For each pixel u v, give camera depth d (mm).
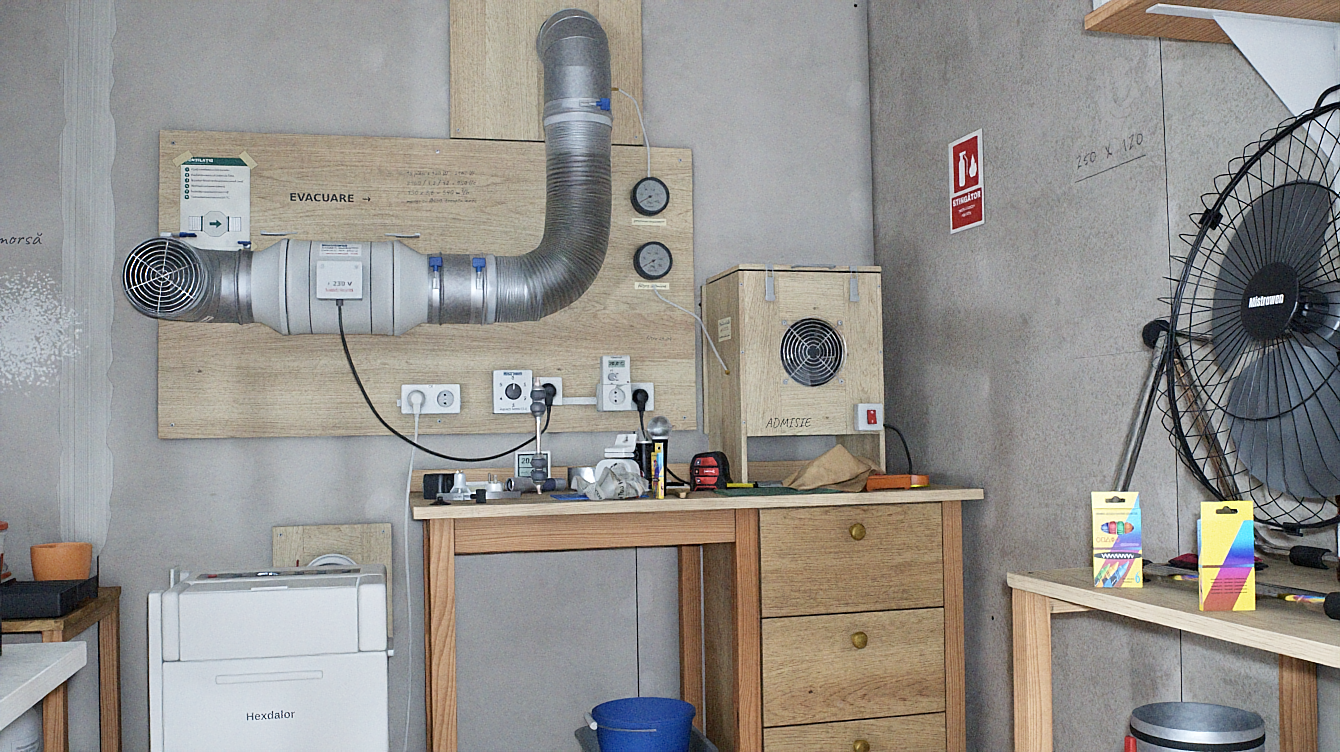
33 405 2453
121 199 2513
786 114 2895
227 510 2541
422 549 2639
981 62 2389
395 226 2636
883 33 2863
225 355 2536
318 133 2621
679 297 2790
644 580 2760
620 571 2747
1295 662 1504
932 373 2624
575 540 2217
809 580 2316
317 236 2593
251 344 2550
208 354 2527
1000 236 2324
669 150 2799
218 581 2107
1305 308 1203
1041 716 1408
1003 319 2316
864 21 2957
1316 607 1063
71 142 2492
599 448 2747
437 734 2135
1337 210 1471
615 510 2192
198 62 2563
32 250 2465
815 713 2308
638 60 2792
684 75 2835
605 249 2591
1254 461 1287
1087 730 2035
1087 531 2037
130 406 2501
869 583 2347
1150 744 1298
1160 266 1835
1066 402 2100
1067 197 2089
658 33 2823
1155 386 1470
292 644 1993
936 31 2584
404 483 2636
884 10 2855
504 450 2693
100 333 2491
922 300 2671
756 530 2299
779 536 2305
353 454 2611
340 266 2348
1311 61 1460
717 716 2601
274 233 2413
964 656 2481
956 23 2492
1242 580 1117
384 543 2605
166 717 1939
